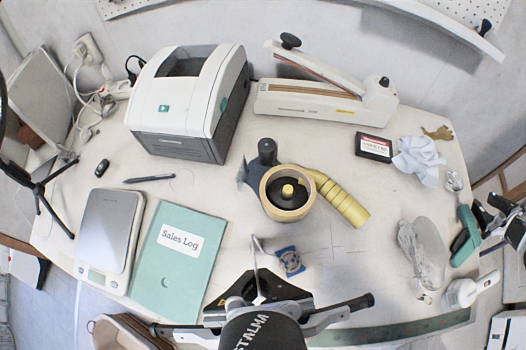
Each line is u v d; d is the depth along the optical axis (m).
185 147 0.387
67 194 0.413
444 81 0.411
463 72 0.357
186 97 0.327
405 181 0.412
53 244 0.352
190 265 0.341
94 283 0.306
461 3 0.193
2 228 0.382
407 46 0.368
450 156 0.440
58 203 0.402
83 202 0.404
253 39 0.445
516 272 0.693
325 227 0.378
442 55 0.346
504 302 0.706
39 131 0.368
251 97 0.517
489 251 0.599
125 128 0.494
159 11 0.366
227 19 0.397
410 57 0.392
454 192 0.385
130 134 0.483
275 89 0.446
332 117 0.463
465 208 0.355
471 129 0.520
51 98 0.420
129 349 0.782
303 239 0.370
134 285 0.320
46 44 0.359
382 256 0.349
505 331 0.529
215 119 0.339
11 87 0.222
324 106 0.435
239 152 0.448
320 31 0.399
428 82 0.436
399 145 0.450
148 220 0.387
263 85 0.450
